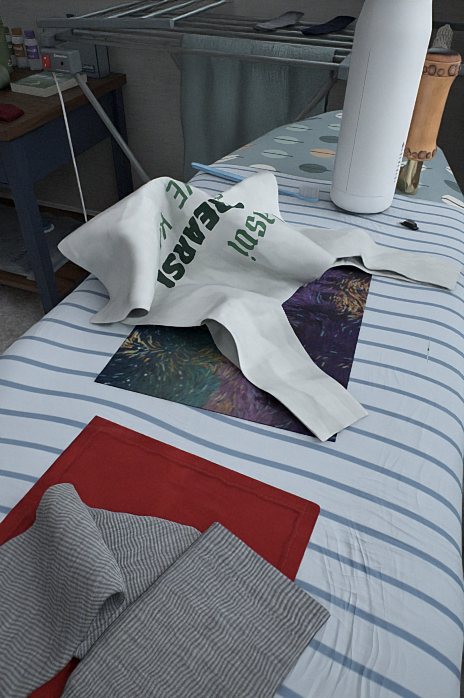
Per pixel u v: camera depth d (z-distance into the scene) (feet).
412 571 0.929
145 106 6.013
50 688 0.782
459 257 1.785
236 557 0.926
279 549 0.956
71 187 7.091
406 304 1.553
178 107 5.886
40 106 4.834
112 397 1.241
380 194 1.915
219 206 1.440
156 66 5.687
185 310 1.392
